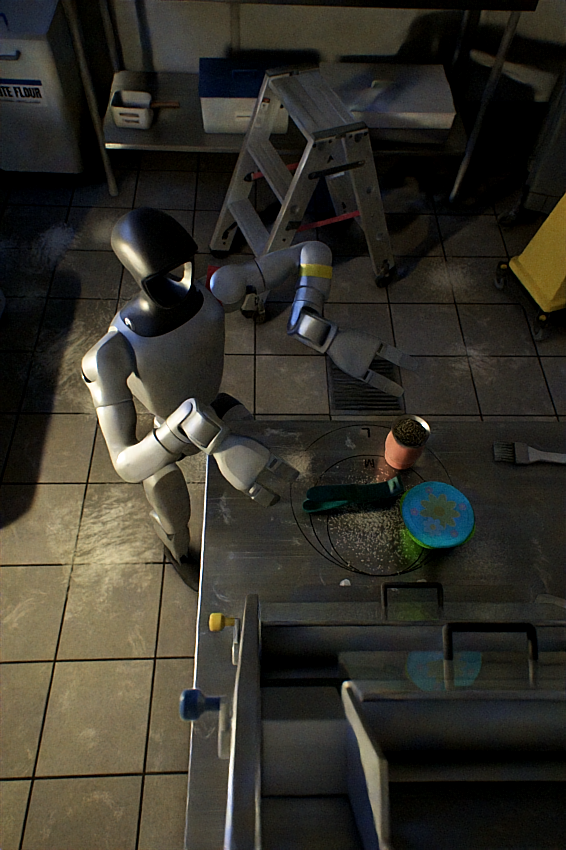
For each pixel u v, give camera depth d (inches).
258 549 47.09
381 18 115.41
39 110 103.28
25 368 94.14
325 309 103.37
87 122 115.79
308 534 47.92
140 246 35.77
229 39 117.85
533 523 49.27
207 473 50.44
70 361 95.21
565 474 51.81
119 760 66.84
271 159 90.45
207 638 43.44
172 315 41.93
